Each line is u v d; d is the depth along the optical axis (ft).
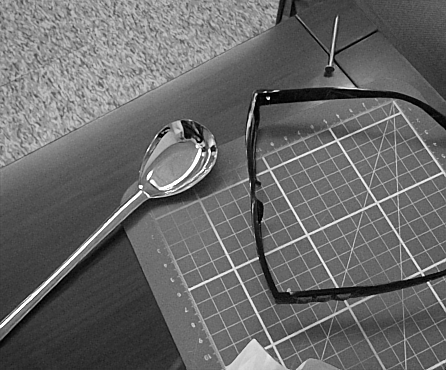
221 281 1.296
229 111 1.482
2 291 1.298
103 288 1.300
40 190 1.395
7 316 1.261
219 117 1.475
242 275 1.302
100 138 1.451
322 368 1.041
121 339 1.256
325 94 1.400
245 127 1.464
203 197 1.377
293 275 1.302
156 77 3.846
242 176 1.399
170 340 1.255
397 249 1.326
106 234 1.320
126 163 1.424
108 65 3.884
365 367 1.223
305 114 1.467
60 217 1.368
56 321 1.271
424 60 1.921
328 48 1.559
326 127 1.452
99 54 3.920
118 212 1.335
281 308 1.272
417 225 1.349
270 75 1.526
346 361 1.228
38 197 1.388
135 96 3.788
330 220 1.354
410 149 1.428
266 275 1.208
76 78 3.844
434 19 1.828
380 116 1.465
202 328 1.255
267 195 1.379
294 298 1.201
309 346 1.240
